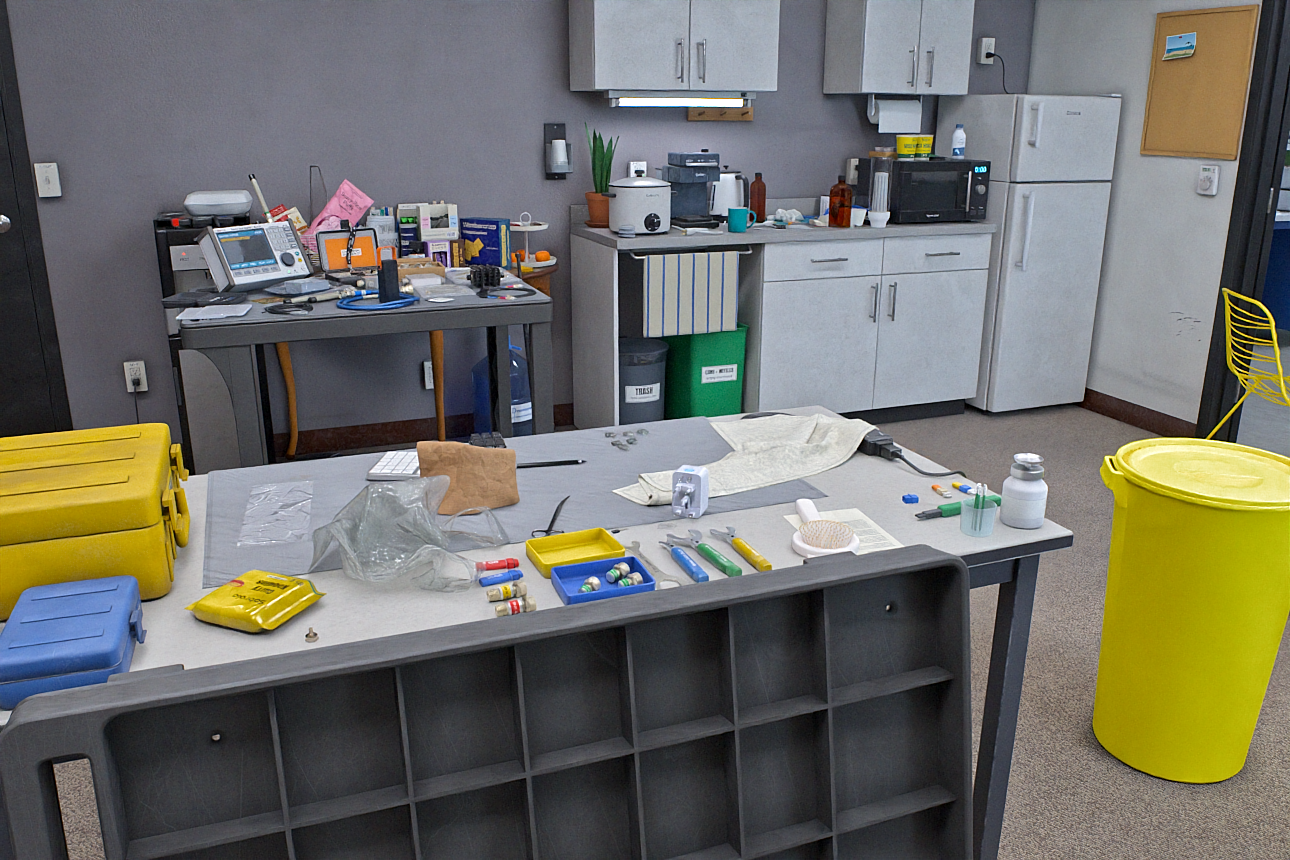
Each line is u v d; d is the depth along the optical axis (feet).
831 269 13.952
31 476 4.340
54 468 4.440
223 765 3.207
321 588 4.421
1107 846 6.430
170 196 12.444
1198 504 6.394
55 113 11.741
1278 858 6.284
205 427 12.180
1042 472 4.999
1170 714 6.895
